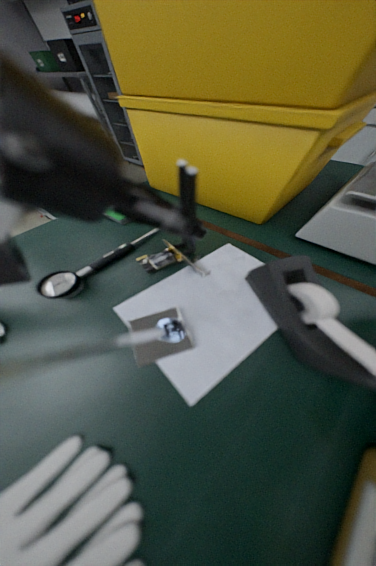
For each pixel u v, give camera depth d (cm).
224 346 16.6
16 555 9.7
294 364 15.5
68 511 10.9
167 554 9.8
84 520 10.4
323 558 9.6
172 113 20.4
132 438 12.9
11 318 19.3
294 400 13.9
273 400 14.0
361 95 15.2
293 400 13.9
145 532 10.3
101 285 21.6
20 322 18.9
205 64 15.1
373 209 17.9
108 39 18.0
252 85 14.5
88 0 104.8
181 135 22.2
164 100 19.4
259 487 11.2
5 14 165.8
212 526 10.4
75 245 26.5
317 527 10.2
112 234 27.8
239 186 23.7
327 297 13.2
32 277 22.8
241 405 13.8
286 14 10.8
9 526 10.4
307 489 11.1
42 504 10.8
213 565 9.6
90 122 7.1
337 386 14.4
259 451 12.2
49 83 214.3
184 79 17.0
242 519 10.5
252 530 10.2
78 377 15.5
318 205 30.8
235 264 22.9
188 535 10.2
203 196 29.7
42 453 12.5
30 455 12.5
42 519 10.5
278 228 27.3
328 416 13.2
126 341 7.6
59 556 9.7
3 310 19.9
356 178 22.3
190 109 18.6
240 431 12.9
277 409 13.6
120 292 20.9
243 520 10.4
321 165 27.3
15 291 21.5
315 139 15.1
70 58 147.5
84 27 118.7
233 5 11.7
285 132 15.8
